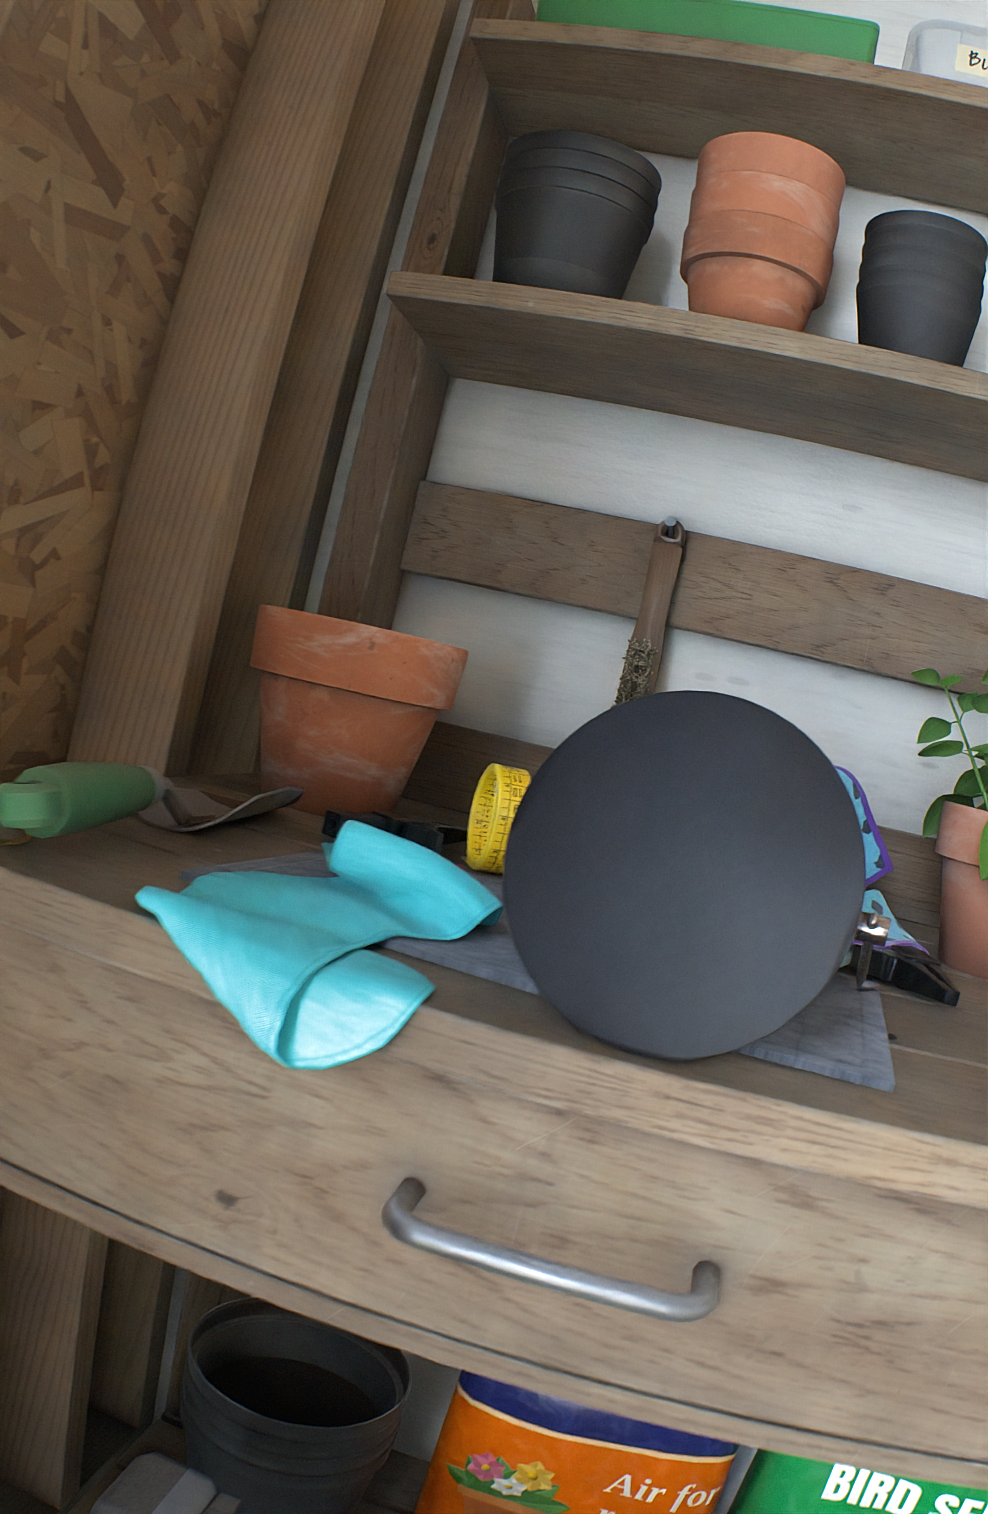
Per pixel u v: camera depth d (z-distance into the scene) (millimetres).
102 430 769
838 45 719
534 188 769
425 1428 961
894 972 553
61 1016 414
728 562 876
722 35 741
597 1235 363
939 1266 334
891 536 870
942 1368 332
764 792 355
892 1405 335
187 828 555
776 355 696
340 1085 386
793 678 890
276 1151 392
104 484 790
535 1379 370
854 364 680
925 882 837
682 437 912
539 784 387
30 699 765
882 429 788
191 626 801
